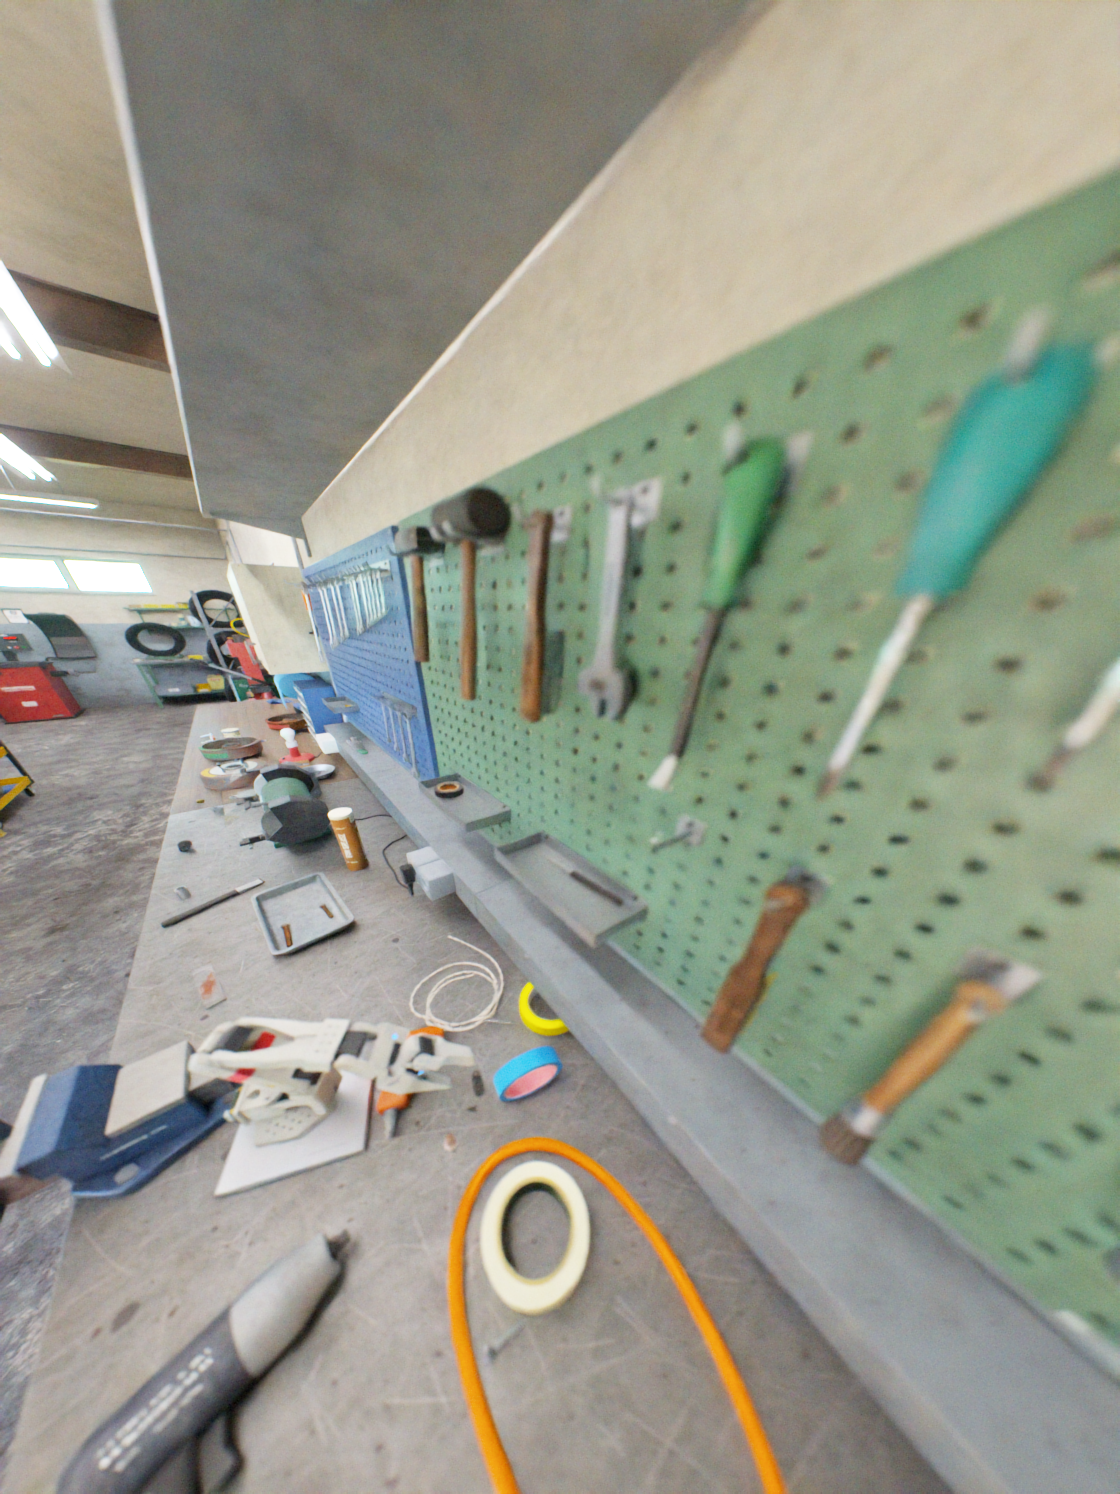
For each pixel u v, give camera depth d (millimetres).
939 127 186
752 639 307
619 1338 391
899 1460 336
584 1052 646
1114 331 159
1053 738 205
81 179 1305
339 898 952
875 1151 367
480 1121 557
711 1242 452
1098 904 211
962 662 222
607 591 362
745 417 265
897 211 203
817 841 318
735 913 408
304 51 229
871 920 304
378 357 505
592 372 364
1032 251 167
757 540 257
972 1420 277
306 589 1419
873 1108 294
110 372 2368
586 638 451
